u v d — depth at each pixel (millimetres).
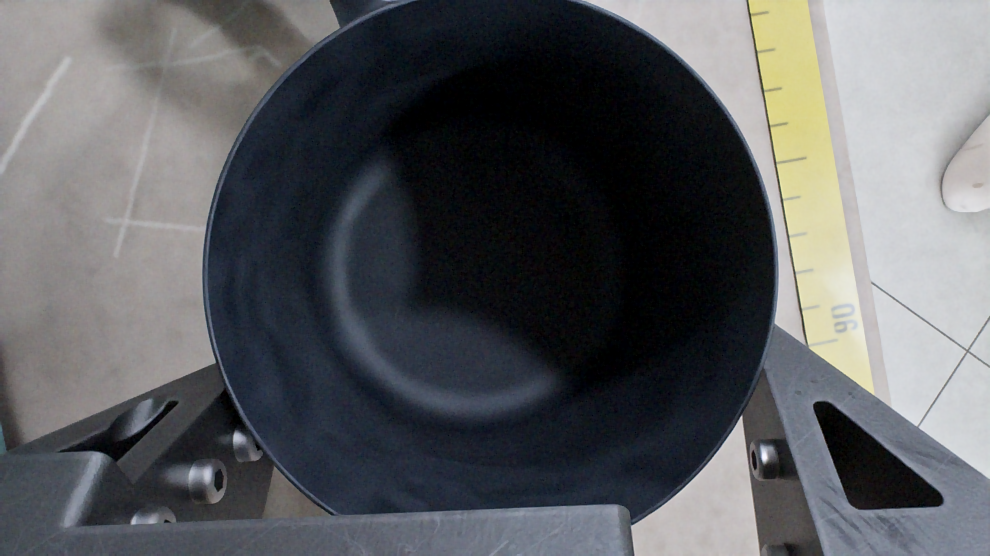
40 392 196
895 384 1157
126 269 197
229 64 198
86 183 196
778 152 209
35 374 196
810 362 118
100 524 83
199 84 198
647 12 207
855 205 213
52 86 195
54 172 196
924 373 1160
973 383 1167
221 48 198
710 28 208
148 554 76
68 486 82
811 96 210
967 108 1158
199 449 107
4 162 195
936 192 1157
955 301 1162
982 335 1167
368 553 74
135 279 198
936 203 1157
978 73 1158
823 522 98
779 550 111
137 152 197
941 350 1162
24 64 195
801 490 103
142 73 197
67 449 101
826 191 211
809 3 210
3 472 84
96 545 77
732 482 211
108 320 197
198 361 199
